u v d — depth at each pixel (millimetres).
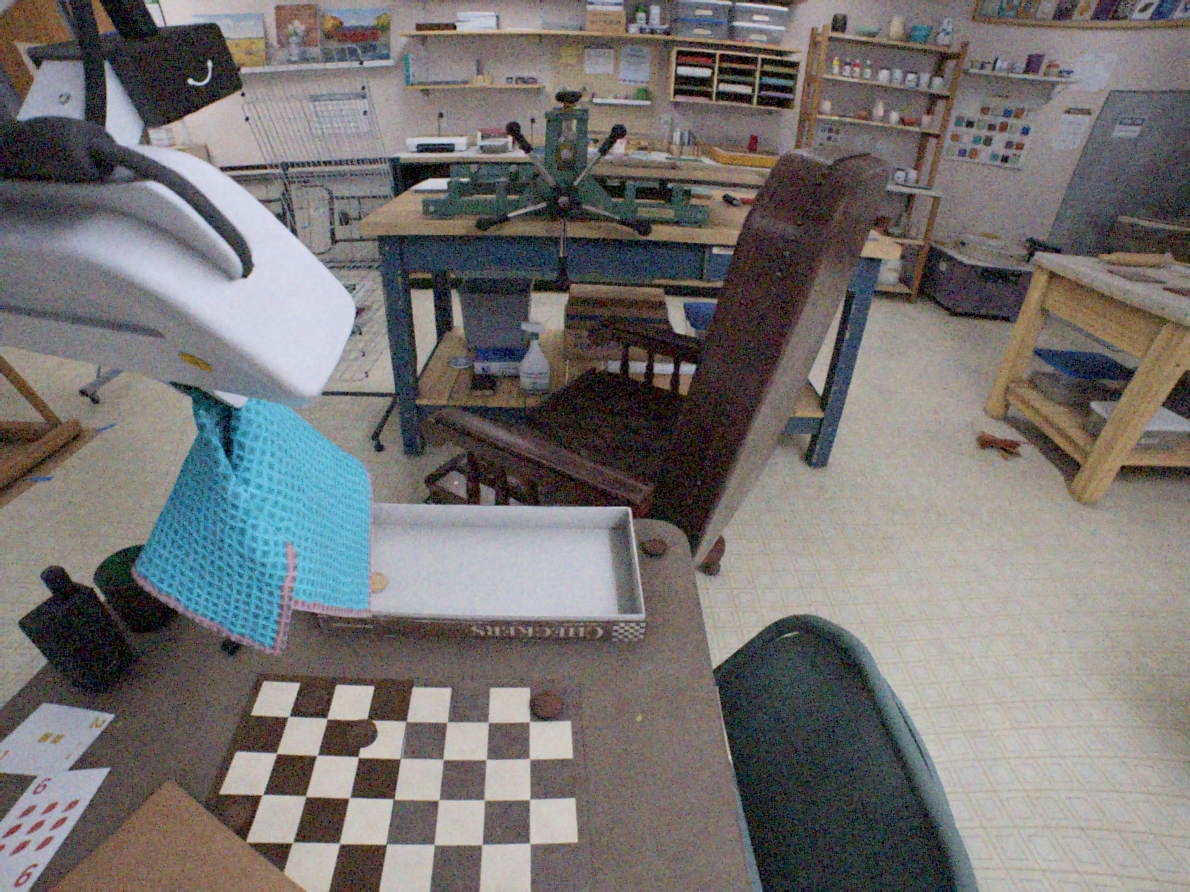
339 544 308
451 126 3866
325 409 2494
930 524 1958
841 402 2083
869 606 1634
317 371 156
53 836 447
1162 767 1201
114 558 625
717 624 1583
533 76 3697
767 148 3903
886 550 1843
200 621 240
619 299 2417
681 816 495
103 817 460
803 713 620
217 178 120
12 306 155
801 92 3717
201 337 127
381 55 3542
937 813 431
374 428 2378
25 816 460
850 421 2566
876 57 3571
